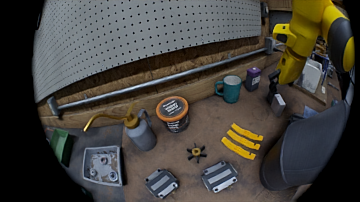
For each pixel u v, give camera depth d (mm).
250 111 346
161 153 238
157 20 285
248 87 456
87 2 156
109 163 154
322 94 206
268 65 642
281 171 63
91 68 229
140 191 106
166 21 297
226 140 254
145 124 251
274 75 237
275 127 242
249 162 174
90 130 252
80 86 233
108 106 313
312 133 53
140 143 220
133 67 323
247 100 405
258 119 300
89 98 255
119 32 247
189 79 428
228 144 243
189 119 365
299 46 141
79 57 194
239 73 514
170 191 114
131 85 337
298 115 207
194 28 340
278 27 196
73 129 196
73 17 139
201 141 274
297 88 356
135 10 248
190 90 420
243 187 111
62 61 146
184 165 203
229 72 479
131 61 289
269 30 568
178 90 398
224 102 423
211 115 370
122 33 252
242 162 181
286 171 53
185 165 202
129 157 205
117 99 325
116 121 324
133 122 220
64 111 176
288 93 359
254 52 523
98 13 194
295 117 209
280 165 74
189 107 425
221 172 155
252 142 224
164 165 200
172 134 306
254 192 84
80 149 129
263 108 339
